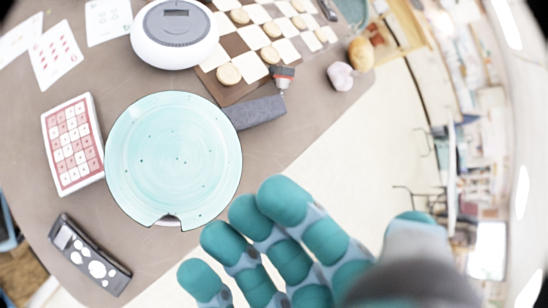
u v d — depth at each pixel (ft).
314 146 4.184
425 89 9.933
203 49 0.580
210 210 0.393
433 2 6.752
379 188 5.664
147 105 0.340
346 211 4.598
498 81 5.962
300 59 0.948
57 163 0.342
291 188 0.219
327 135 4.460
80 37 0.396
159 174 0.290
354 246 0.180
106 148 0.295
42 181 0.324
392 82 7.698
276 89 0.847
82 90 0.422
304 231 0.215
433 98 9.788
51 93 0.348
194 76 0.652
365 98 5.777
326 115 1.009
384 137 6.230
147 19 0.459
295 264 0.219
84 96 0.401
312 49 1.017
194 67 0.646
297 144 0.876
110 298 0.391
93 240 0.408
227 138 0.428
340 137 4.730
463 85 8.477
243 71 0.757
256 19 0.825
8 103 0.222
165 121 0.304
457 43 7.226
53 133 0.336
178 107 0.322
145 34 0.460
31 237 0.262
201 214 0.381
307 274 0.211
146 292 2.106
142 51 0.480
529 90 2.806
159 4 0.480
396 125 7.110
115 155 0.297
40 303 0.745
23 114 0.275
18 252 0.437
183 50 0.531
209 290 0.196
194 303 2.469
